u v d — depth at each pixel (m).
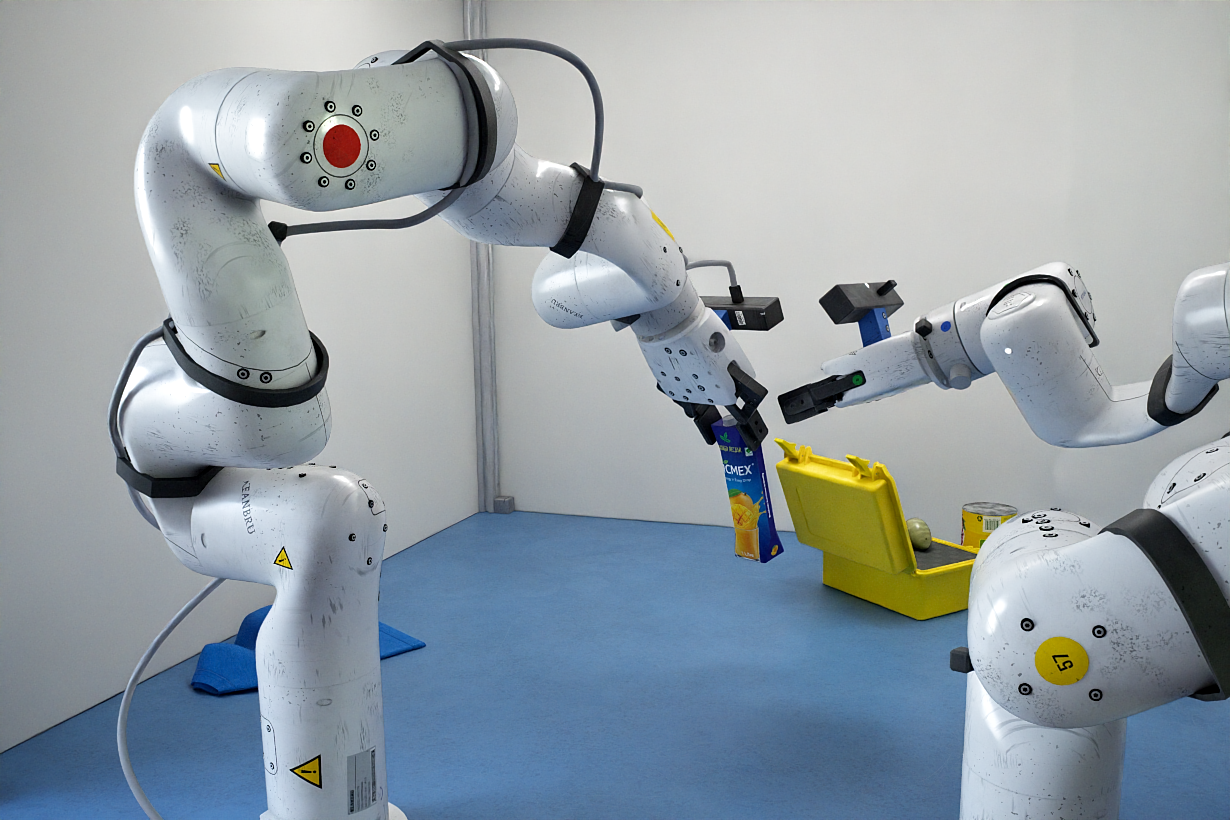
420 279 1.768
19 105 1.034
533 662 1.271
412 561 1.688
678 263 0.948
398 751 1.047
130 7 1.160
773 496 1.835
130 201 1.175
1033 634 0.554
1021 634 0.557
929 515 1.751
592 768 1.009
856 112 1.695
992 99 1.625
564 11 1.831
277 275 0.725
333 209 0.682
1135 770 0.983
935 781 0.973
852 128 1.701
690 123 1.787
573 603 1.480
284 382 0.744
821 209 1.736
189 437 0.763
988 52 1.616
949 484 1.733
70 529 1.117
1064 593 0.549
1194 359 0.779
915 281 1.704
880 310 1.065
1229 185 1.534
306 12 1.452
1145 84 1.551
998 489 1.708
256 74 0.684
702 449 1.866
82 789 0.973
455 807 0.940
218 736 1.081
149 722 1.114
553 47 0.756
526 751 1.045
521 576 1.605
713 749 1.044
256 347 0.725
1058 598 0.550
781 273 1.774
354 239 1.585
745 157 1.765
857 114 1.695
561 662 1.270
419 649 1.316
